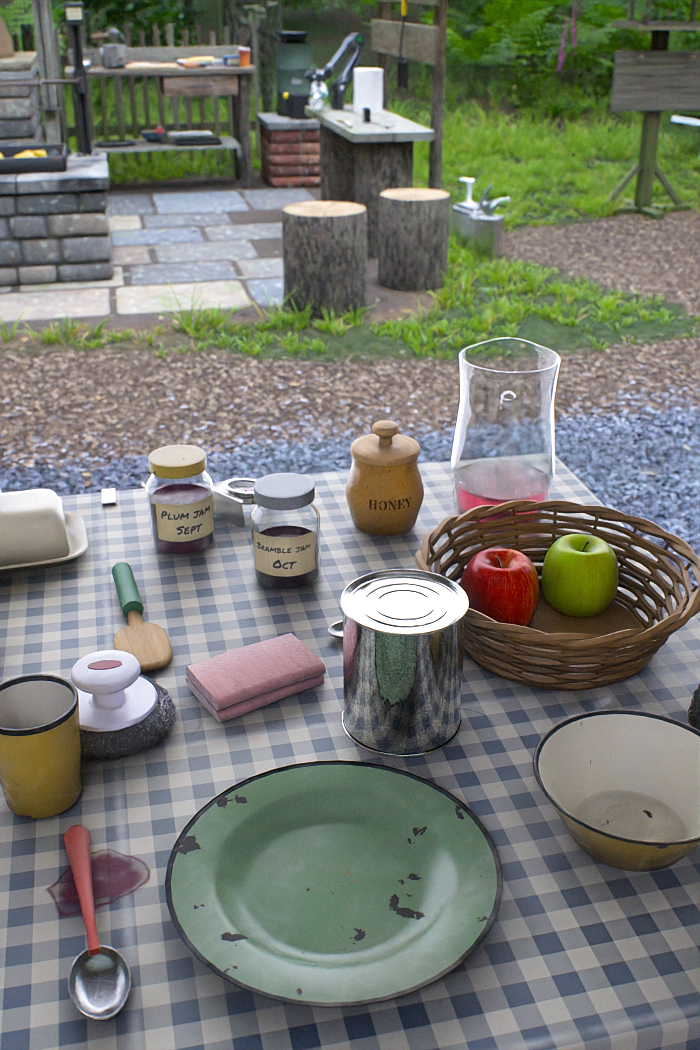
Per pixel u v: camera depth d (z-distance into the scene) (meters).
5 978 0.685
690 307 4.864
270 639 0.998
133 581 1.104
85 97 5.524
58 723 0.782
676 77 6.468
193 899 0.720
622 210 6.801
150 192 7.472
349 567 1.168
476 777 0.862
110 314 4.746
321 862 0.769
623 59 6.353
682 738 0.826
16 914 0.733
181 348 4.309
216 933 0.694
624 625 1.050
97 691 0.866
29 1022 0.655
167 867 0.743
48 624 1.065
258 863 0.768
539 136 9.991
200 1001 0.671
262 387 3.904
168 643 1.020
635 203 6.854
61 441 3.443
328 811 0.812
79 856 0.767
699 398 3.807
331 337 4.444
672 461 3.314
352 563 1.176
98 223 5.138
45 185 4.998
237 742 0.901
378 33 6.239
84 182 5.030
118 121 8.180
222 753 0.888
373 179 5.525
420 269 5.051
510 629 0.904
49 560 1.147
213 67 7.247
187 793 0.845
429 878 0.756
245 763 0.877
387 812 0.806
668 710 0.940
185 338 4.424
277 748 0.894
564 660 0.923
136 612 1.065
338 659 1.011
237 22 10.715
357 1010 0.665
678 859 0.758
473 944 0.685
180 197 7.285
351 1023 0.657
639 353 4.261
